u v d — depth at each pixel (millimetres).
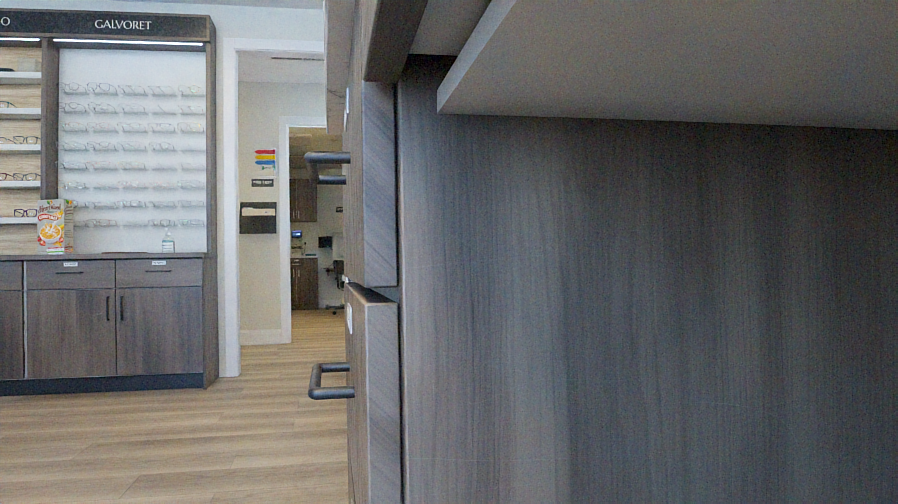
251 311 5663
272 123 5740
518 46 225
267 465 2158
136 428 2682
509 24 204
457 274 323
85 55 3840
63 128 3806
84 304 3424
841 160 370
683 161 349
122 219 3860
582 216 337
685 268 348
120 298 3428
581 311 335
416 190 320
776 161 361
